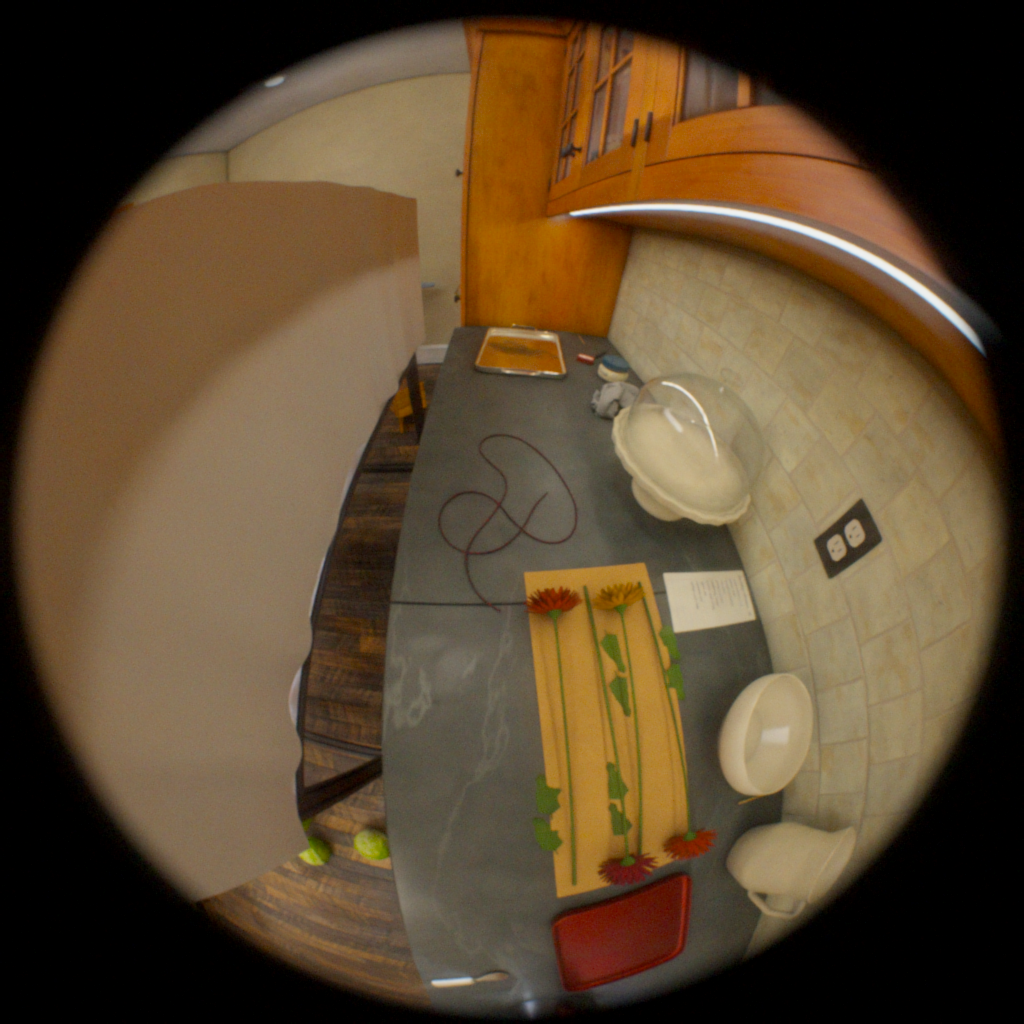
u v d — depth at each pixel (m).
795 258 0.144
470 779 0.250
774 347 0.306
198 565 0.158
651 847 0.177
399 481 1.679
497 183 0.505
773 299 0.265
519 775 0.257
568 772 0.246
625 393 0.684
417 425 1.229
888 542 0.139
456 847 0.188
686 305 0.517
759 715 0.272
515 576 0.413
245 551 0.240
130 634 0.069
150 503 0.103
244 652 0.212
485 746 0.277
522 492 0.502
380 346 0.571
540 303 0.913
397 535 1.468
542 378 0.745
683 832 0.184
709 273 0.397
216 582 0.180
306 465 0.359
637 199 0.182
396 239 0.488
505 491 0.496
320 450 0.410
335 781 0.368
